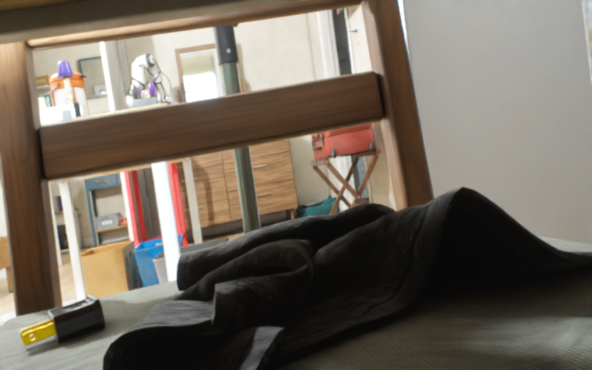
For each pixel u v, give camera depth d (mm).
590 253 265
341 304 252
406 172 496
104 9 329
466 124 1133
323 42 5023
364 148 3479
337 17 5645
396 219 260
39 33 330
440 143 1166
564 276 251
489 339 194
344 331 219
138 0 332
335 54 5038
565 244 309
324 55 5029
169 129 479
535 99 1059
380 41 509
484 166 1122
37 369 266
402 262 249
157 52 5407
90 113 6978
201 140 482
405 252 249
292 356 207
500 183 1109
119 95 5015
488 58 1097
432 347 196
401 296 241
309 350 211
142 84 4602
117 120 473
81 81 1755
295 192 5112
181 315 220
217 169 5011
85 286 2754
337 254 272
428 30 1156
